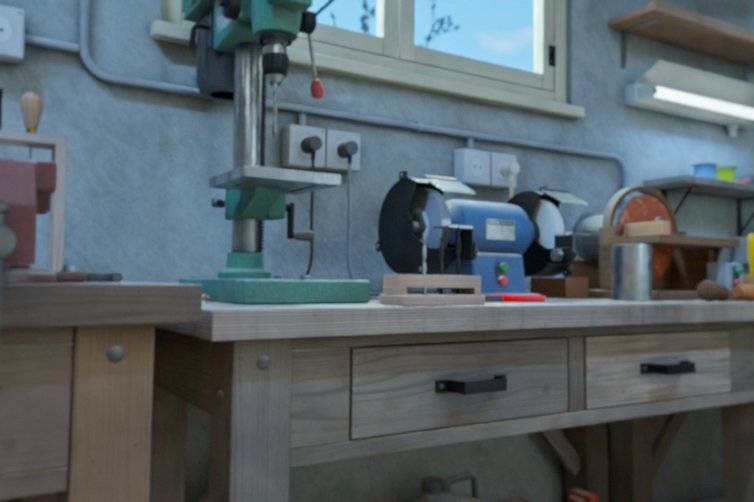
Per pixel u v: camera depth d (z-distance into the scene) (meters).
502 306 1.016
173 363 1.069
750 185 2.150
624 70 2.071
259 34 1.100
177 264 1.342
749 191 2.177
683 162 2.207
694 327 1.329
